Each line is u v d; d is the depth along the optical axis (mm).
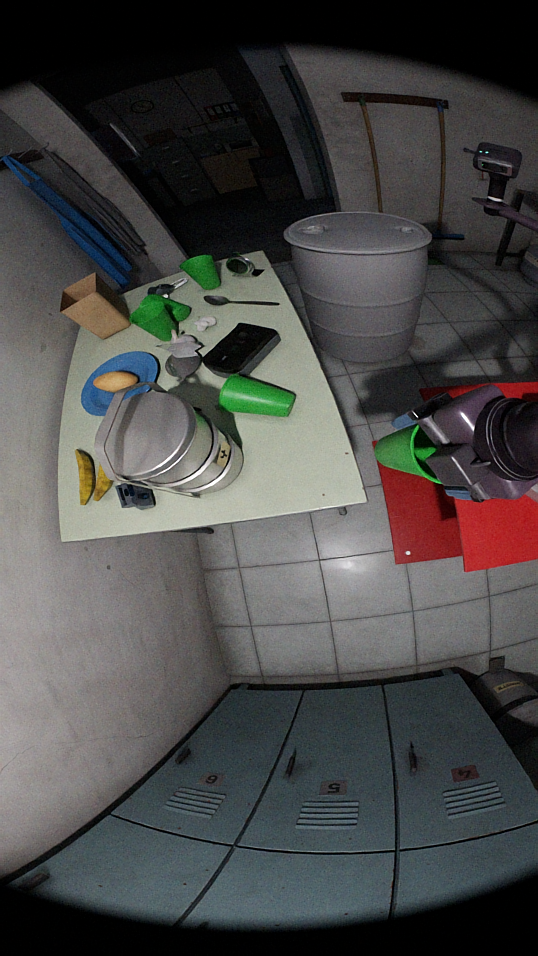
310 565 1163
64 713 401
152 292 632
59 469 624
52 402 670
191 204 2337
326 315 970
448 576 1013
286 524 1220
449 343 1180
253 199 2009
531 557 473
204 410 550
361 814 225
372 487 1162
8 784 156
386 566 1087
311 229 654
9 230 395
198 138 1183
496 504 518
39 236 516
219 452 405
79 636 563
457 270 1233
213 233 1893
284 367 528
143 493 520
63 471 618
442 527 1048
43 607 509
